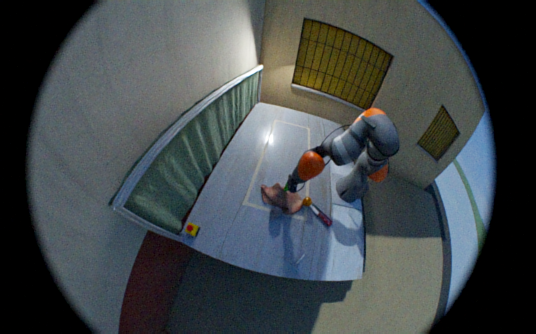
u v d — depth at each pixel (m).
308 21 1.026
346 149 0.479
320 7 0.734
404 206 1.792
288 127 1.464
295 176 0.711
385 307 0.628
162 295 0.650
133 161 0.454
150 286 0.532
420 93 0.869
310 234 0.775
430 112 0.917
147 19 0.165
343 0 0.502
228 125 1.138
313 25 1.057
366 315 0.661
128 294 0.295
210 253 0.658
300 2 0.753
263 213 0.851
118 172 0.373
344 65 1.378
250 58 1.328
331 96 1.765
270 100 2.168
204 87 0.817
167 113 0.592
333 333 0.600
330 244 0.730
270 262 0.659
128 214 0.293
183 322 0.652
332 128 1.582
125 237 0.409
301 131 1.443
